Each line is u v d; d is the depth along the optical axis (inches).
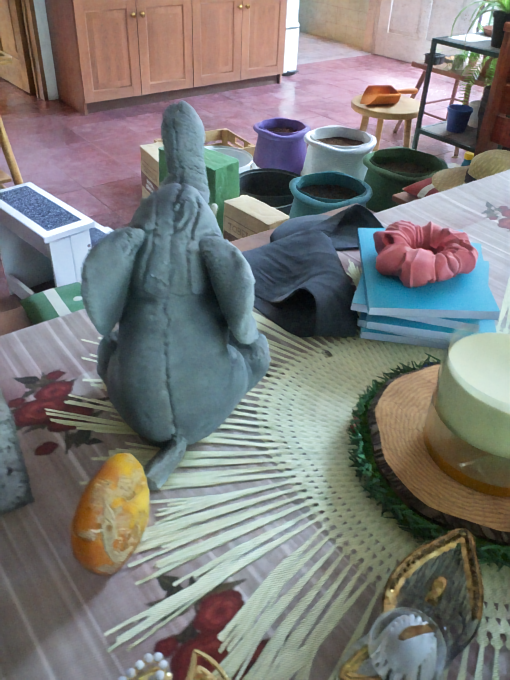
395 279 29.82
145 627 17.62
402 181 85.15
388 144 143.25
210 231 21.02
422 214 40.99
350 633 17.76
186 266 20.58
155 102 163.86
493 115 79.82
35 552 19.53
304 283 31.10
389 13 211.28
